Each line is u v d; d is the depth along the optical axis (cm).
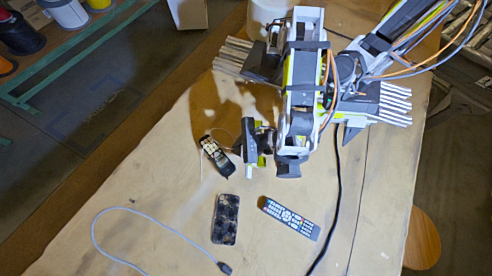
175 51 202.9
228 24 224.8
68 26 165.2
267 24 68.7
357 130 49.2
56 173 143.8
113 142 155.9
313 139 39.7
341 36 95.5
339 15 100.3
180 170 62.7
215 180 61.9
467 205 149.1
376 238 57.0
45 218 130.4
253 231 56.2
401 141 71.5
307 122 37.1
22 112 163.8
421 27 38.9
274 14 74.2
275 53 70.0
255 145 45.9
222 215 57.6
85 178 142.8
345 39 94.3
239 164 64.6
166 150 65.4
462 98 116.7
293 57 37.2
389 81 83.9
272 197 60.5
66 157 149.3
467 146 171.5
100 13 177.9
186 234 55.0
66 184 140.4
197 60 198.4
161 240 54.0
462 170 161.4
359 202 61.2
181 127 69.4
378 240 56.8
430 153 166.7
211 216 57.3
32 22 159.4
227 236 55.3
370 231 57.7
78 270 50.1
